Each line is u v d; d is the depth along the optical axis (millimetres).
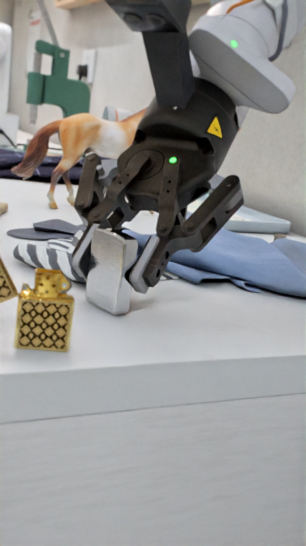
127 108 1439
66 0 1699
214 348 384
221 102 456
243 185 1007
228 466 399
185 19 395
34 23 2175
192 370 361
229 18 491
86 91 1395
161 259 414
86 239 434
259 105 456
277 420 406
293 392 405
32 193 888
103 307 421
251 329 431
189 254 544
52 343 340
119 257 403
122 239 400
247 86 445
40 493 340
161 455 371
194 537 406
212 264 538
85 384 331
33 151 772
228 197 421
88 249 430
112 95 1524
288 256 622
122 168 465
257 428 400
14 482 331
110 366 335
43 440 330
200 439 381
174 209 425
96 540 369
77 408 334
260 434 403
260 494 422
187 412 370
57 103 1374
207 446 386
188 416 371
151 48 420
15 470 328
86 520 361
